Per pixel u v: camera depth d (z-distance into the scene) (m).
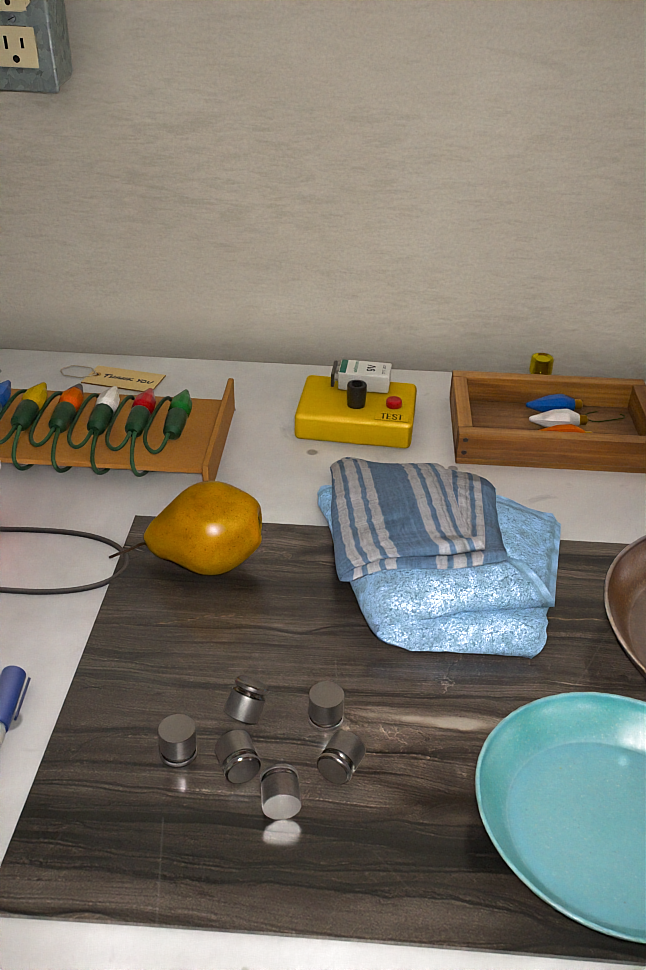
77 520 0.714
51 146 0.848
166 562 0.671
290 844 0.489
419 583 0.601
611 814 0.504
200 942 0.449
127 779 0.520
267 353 0.950
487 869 0.480
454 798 0.514
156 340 0.949
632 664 0.600
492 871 0.480
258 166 0.846
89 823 0.497
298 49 0.790
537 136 0.817
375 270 0.893
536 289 0.894
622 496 0.757
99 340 0.954
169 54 0.799
